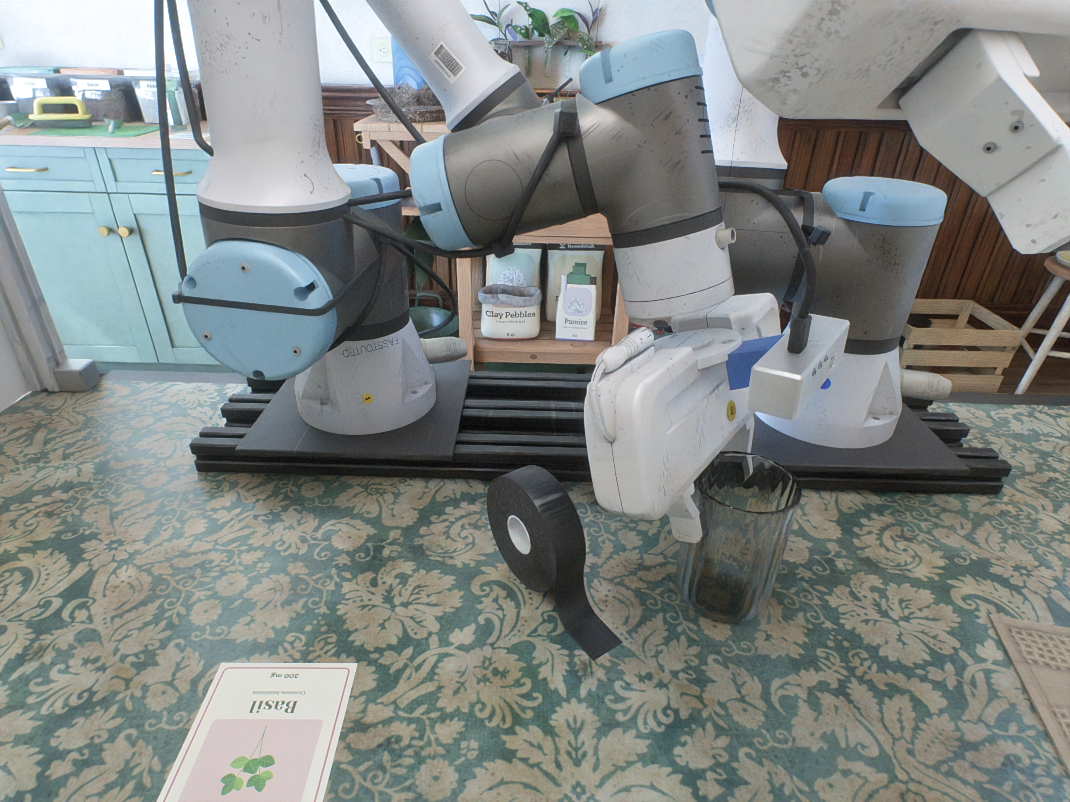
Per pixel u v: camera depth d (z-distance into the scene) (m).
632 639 0.413
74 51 2.111
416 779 0.332
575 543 0.409
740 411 0.401
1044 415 0.676
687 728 0.360
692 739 0.354
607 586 0.452
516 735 0.354
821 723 0.364
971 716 0.370
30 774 0.331
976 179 0.150
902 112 0.160
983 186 0.150
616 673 0.390
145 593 0.438
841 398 0.533
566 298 2.051
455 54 0.407
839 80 0.143
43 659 0.391
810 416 0.544
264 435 0.546
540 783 0.332
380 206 0.486
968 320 2.527
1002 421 0.664
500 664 0.394
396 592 0.443
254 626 0.416
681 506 0.368
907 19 0.130
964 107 0.143
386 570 0.461
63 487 0.537
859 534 0.506
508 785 0.331
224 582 0.448
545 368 2.301
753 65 0.146
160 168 1.859
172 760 0.338
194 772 0.331
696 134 0.323
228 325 0.383
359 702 0.370
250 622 0.418
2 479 0.545
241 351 0.391
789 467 0.526
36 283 0.642
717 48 0.479
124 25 2.072
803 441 0.555
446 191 0.341
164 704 0.366
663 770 0.339
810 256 0.310
